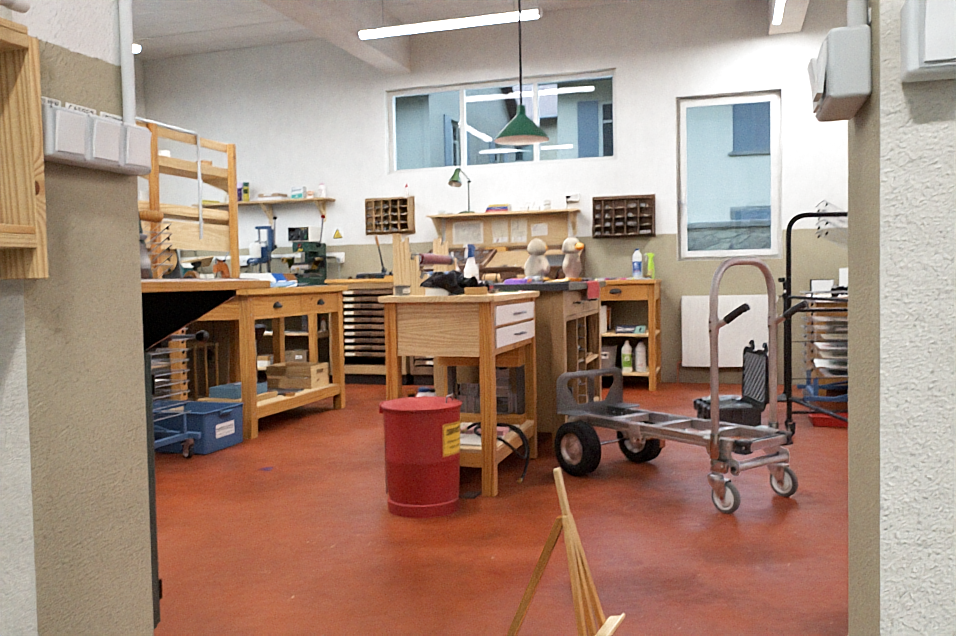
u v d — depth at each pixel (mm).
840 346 5299
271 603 2343
